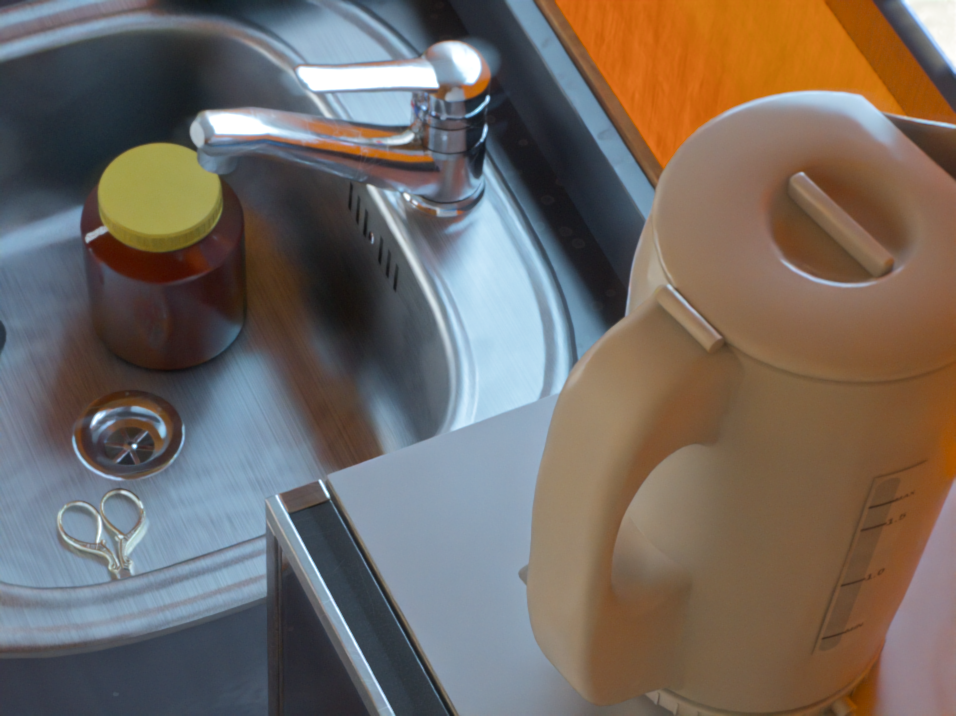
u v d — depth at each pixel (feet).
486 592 3.607
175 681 4.545
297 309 5.623
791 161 2.968
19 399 5.472
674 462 3.060
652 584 3.217
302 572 3.620
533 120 5.248
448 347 4.971
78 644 4.568
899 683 3.554
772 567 3.127
